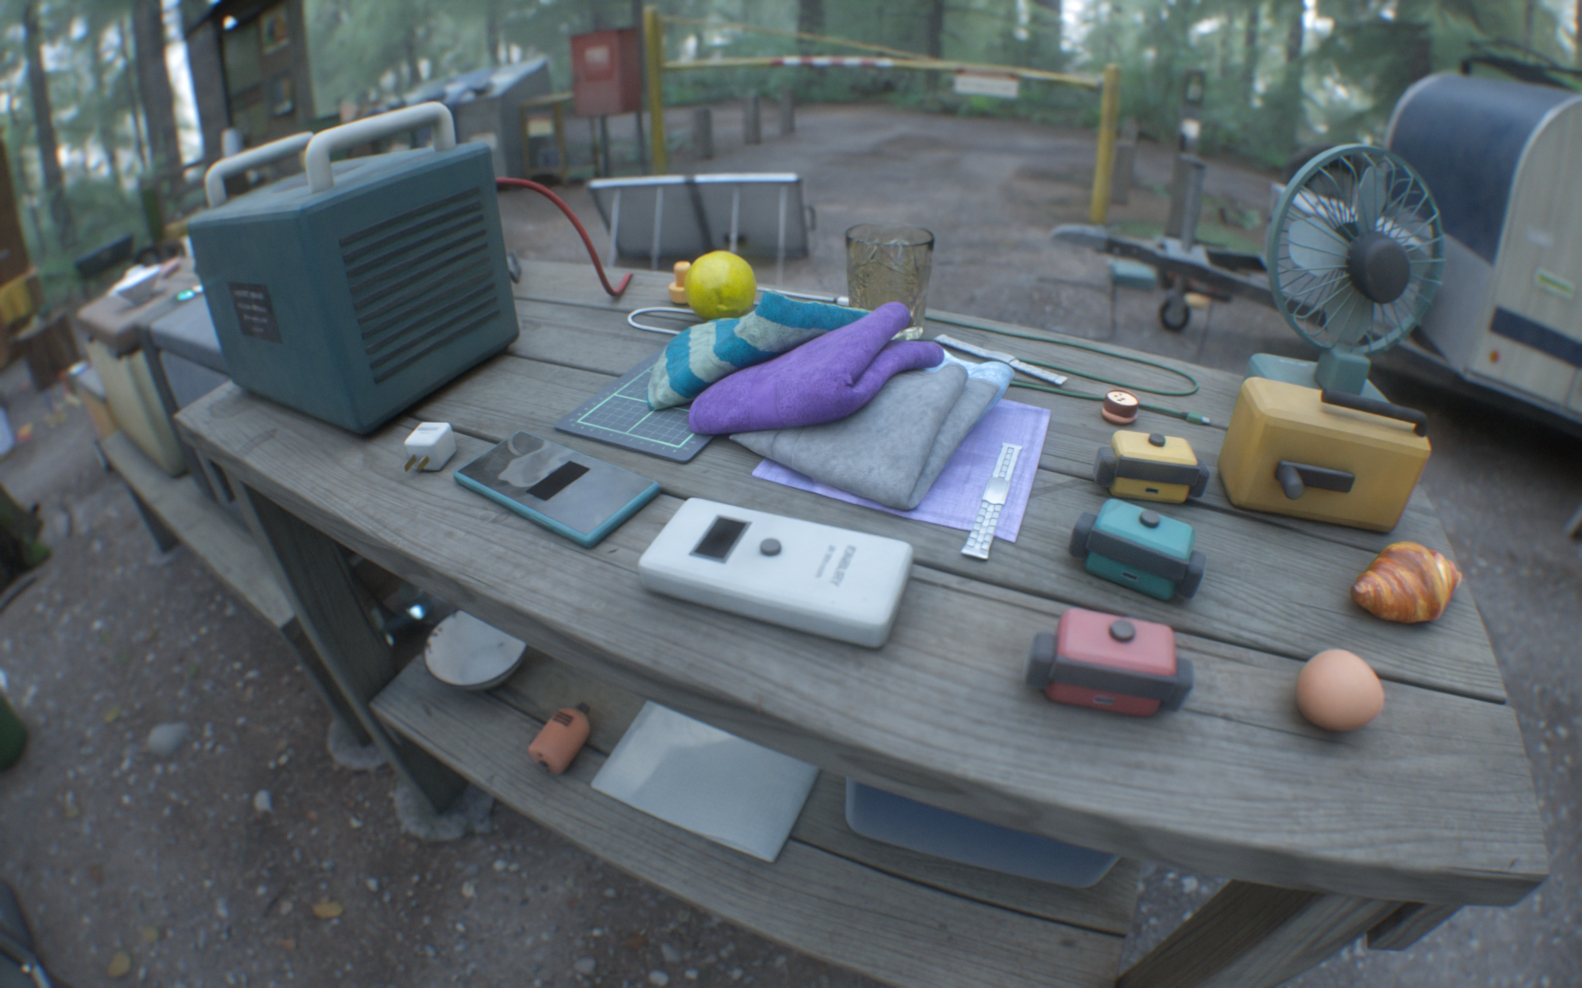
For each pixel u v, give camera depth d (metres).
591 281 0.879
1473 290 1.622
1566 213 1.182
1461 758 0.250
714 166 6.130
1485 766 0.240
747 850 0.717
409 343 0.562
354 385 0.518
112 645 1.272
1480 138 1.490
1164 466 0.443
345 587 0.811
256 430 0.584
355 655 0.841
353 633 0.833
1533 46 5.215
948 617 0.384
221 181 0.544
